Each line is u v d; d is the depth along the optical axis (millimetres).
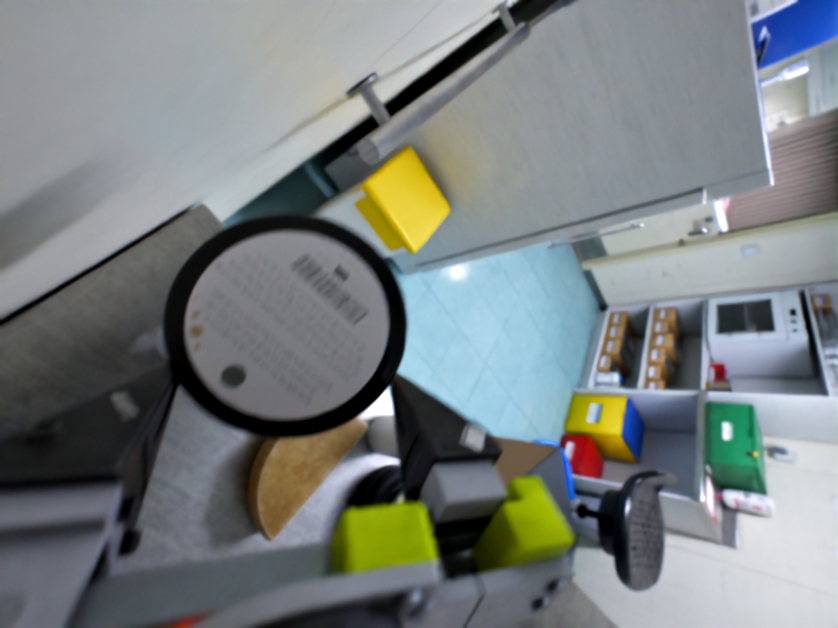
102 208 166
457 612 100
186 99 117
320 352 137
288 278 133
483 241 1352
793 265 2496
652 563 1676
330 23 141
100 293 290
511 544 111
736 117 792
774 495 2124
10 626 67
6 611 68
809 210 4779
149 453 108
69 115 84
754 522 2084
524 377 2385
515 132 1023
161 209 262
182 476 313
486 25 879
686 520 2085
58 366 269
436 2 238
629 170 960
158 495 300
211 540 322
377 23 187
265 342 131
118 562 96
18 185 99
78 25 63
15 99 69
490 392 2108
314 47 155
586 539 2460
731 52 729
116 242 265
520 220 1218
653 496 1775
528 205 1166
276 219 131
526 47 872
